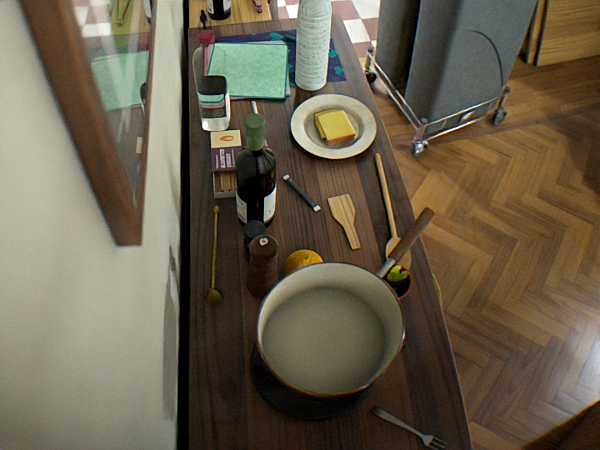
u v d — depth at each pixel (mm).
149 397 486
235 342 753
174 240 870
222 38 1450
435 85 1728
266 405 647
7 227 231
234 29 1477
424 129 1835
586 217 1457
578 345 1074
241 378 695
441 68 1670
